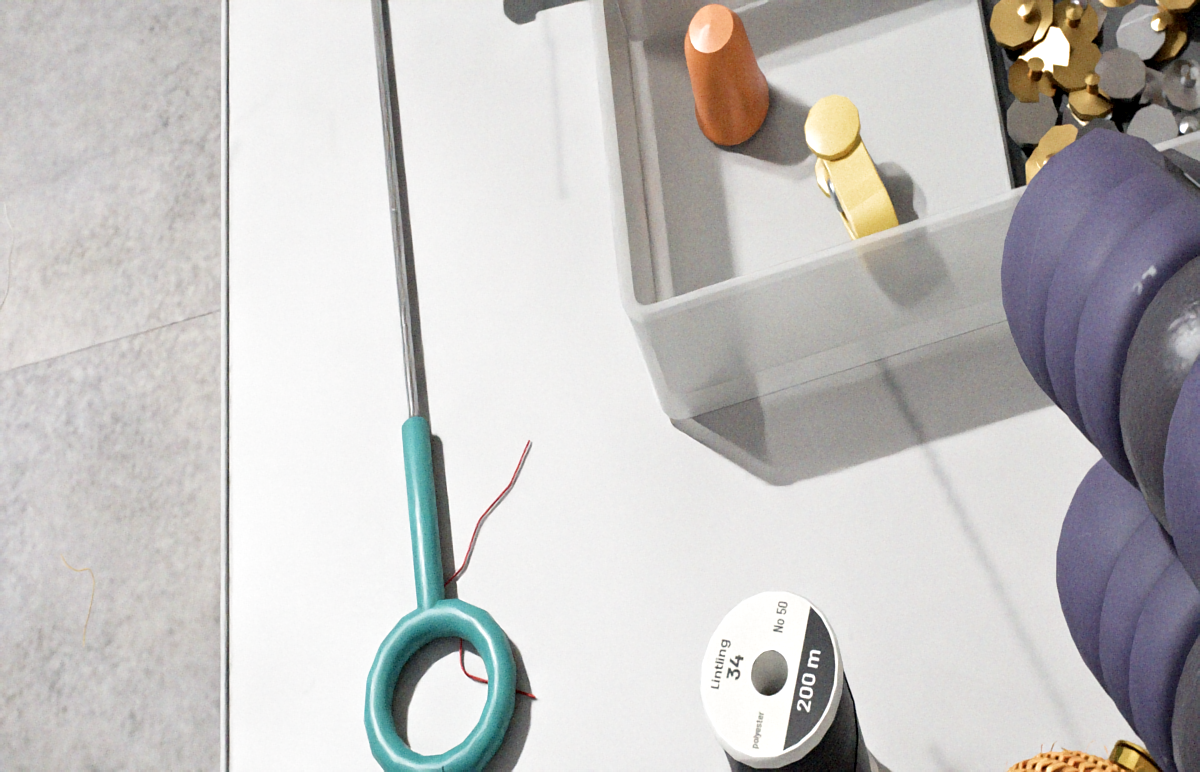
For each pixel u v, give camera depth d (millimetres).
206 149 1822
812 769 487
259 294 612
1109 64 550
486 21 625
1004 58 564
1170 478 155
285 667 571
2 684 1695
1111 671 187
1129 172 174
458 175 610
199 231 1796
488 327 591
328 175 620
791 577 547
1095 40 559
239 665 574
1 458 1766
